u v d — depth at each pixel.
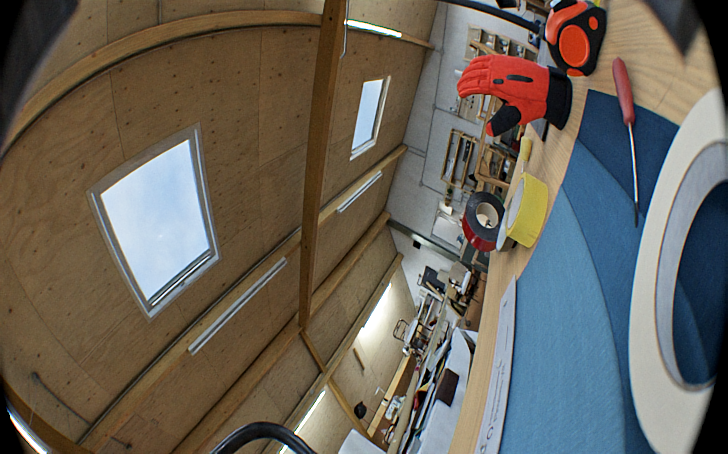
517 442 0.142
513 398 0.190
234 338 2.833
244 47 1.432
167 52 0.928
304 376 4.344
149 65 0.853
